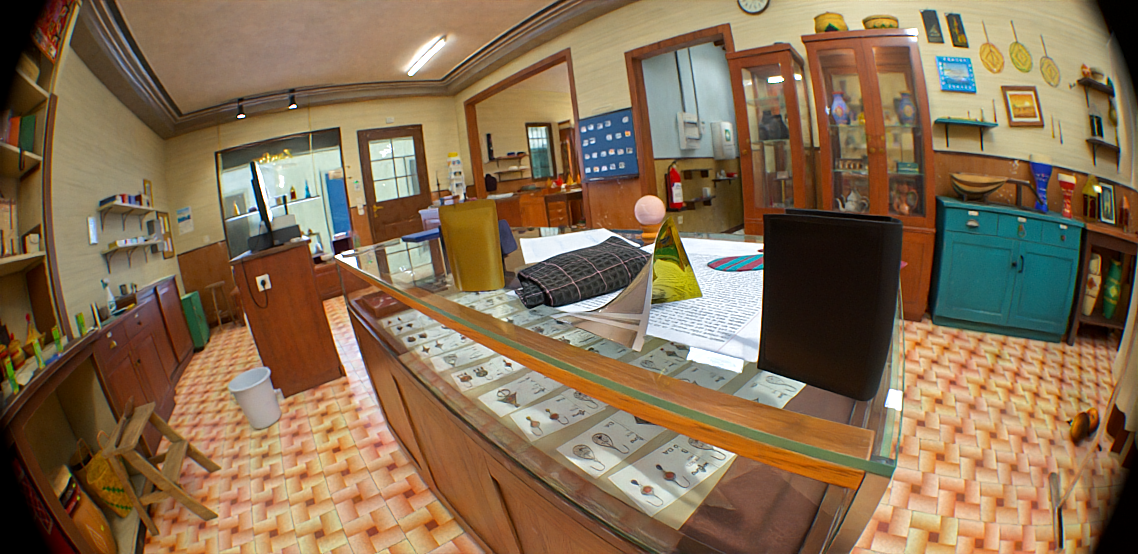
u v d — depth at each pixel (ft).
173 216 9.487
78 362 1.462
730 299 1.214
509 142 21.698
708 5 8.158
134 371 3.409
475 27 11.358
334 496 3.550
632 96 10.933
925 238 5.093
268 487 3.458
